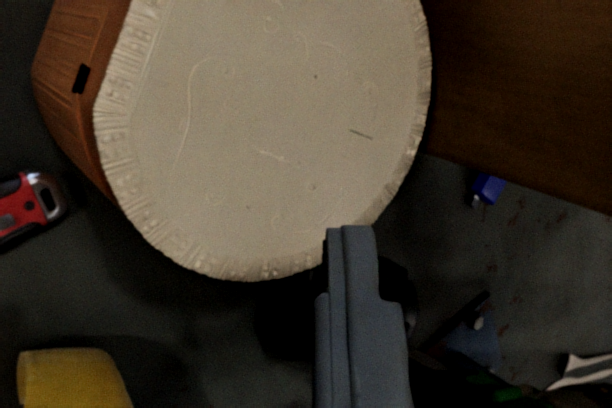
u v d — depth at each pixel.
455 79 0.319
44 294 0.328
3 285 0.314
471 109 0.322
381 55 0.247
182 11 0.196
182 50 0.200
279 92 0.226
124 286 0.354
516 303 0.597
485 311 0.561
